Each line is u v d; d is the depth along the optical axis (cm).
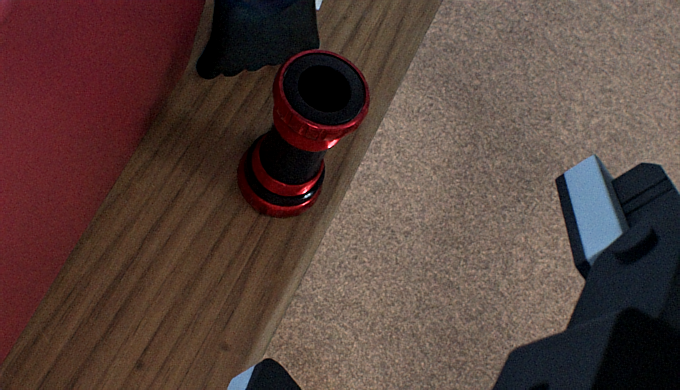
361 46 60.4
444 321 113.3
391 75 60.1
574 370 9.0
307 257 53.7
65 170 38.0
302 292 110.2
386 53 60.6
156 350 49.3
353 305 111.2
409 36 61.7
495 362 112.8
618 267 11.4
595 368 8.8
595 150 129.2
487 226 120.0
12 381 46.9
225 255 52.4
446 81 127.6
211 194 53.7
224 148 55.0
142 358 49.0
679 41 141.4
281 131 48.4
